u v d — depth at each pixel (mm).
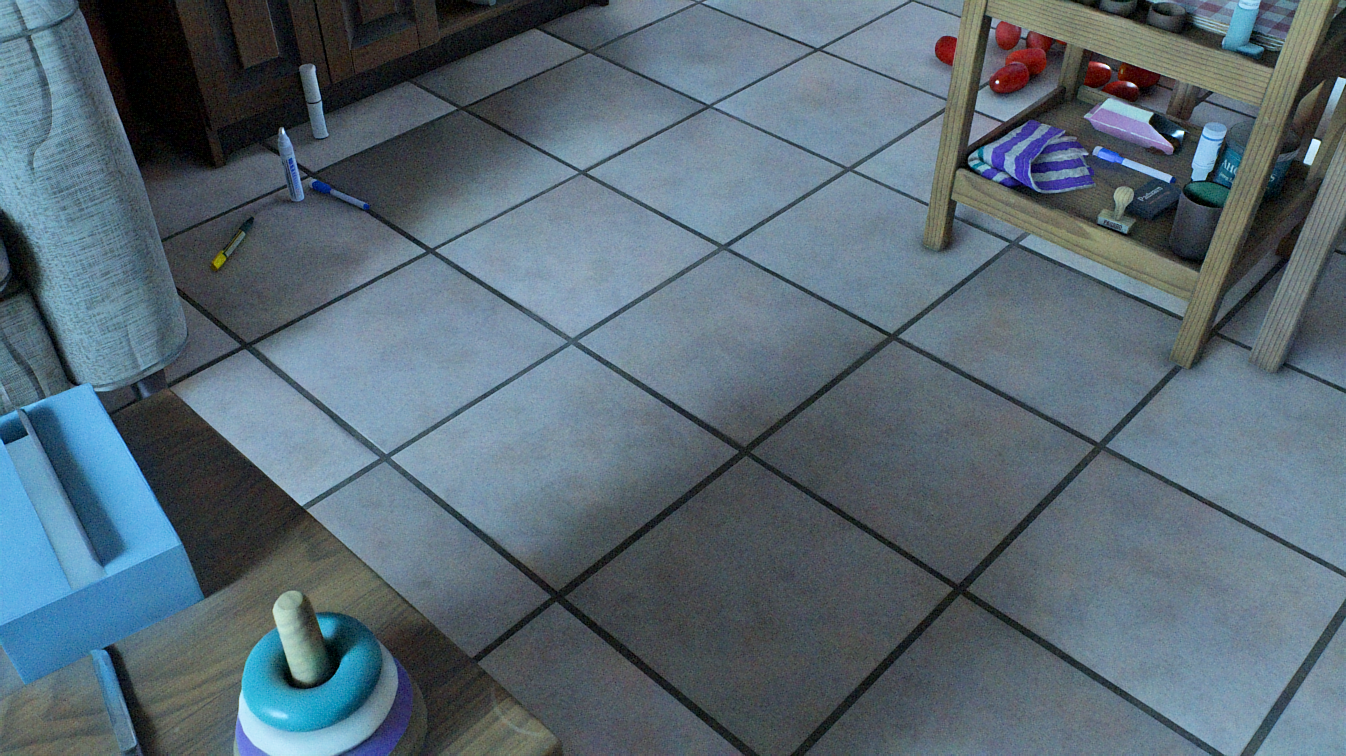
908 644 1362
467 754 759
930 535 1483
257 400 1667
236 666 809
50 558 802
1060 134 1935
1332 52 1494
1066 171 1858
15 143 1290
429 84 2373
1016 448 1600
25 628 773
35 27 1255
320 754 702
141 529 821
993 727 1279
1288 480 1558
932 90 2361
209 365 1727
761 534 1483
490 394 1681
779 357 1742
